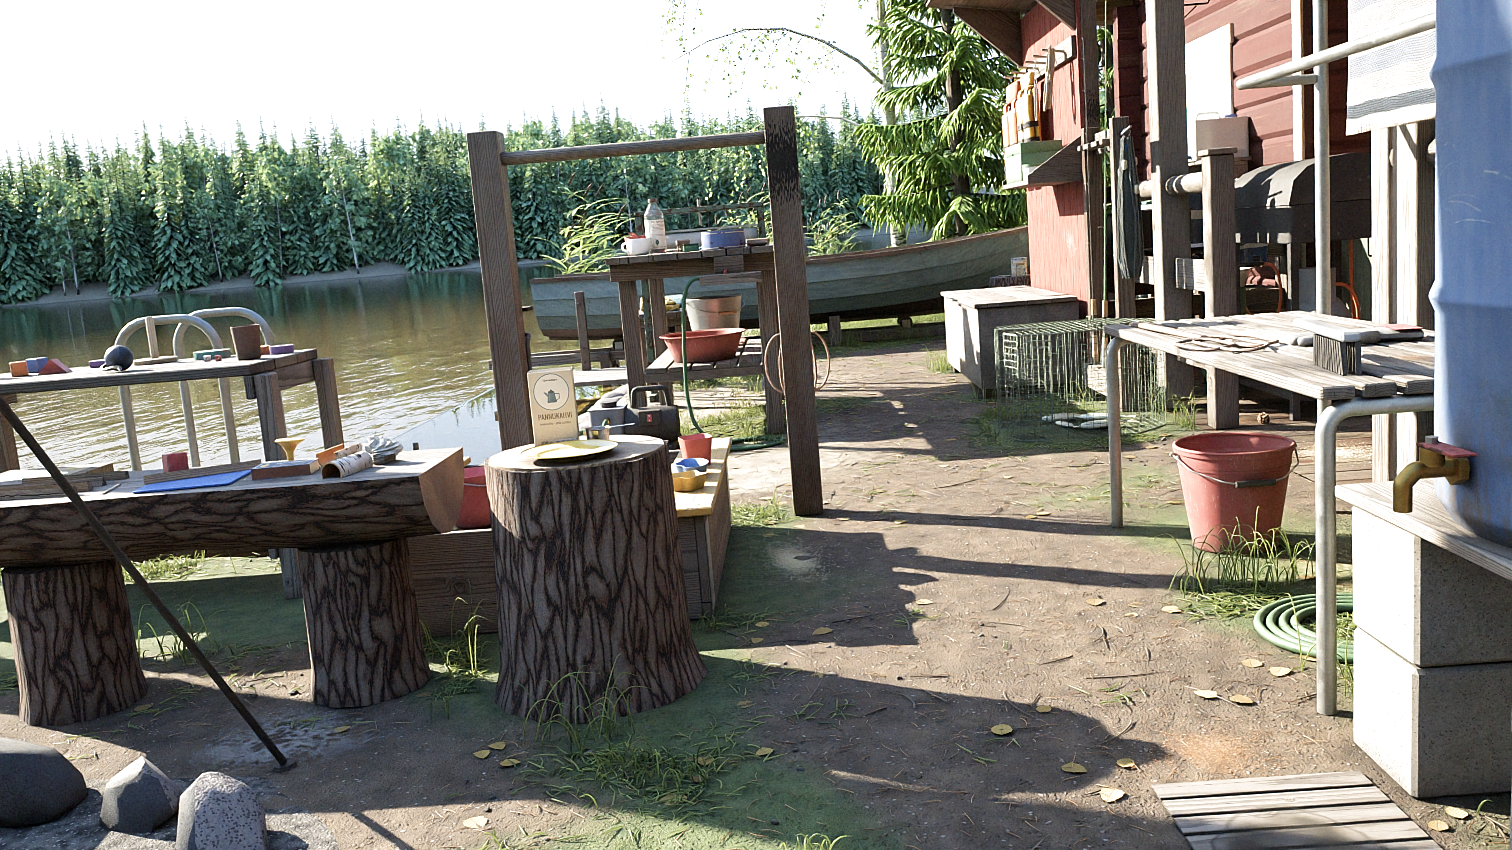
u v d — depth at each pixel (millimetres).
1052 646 2387
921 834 1689
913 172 12311
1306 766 1799
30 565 2381
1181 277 4883
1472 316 1438
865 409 5739
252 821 1792
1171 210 4930
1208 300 4484
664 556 2272
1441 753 1654
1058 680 2208
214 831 1749
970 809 1747
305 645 2763
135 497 2266
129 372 3142
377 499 2260
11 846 1863
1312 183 4421
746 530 3532
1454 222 1468
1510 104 1347
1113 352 3166
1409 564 1630
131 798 1886
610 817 1809
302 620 2990
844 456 4571
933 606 2693
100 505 2269
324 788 1989
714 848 1697
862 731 2050
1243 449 3069
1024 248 9127
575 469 2160
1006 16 6644
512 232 3622
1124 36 9881
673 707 2233
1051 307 5662
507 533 2217
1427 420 2995
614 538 2188
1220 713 2016
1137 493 3604
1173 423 4712
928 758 1932
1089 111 5481
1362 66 2770
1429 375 1929
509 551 2221
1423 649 1629
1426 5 2475
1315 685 2093
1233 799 1704
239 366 3076
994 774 1852
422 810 1884
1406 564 1639
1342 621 2375
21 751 1953
